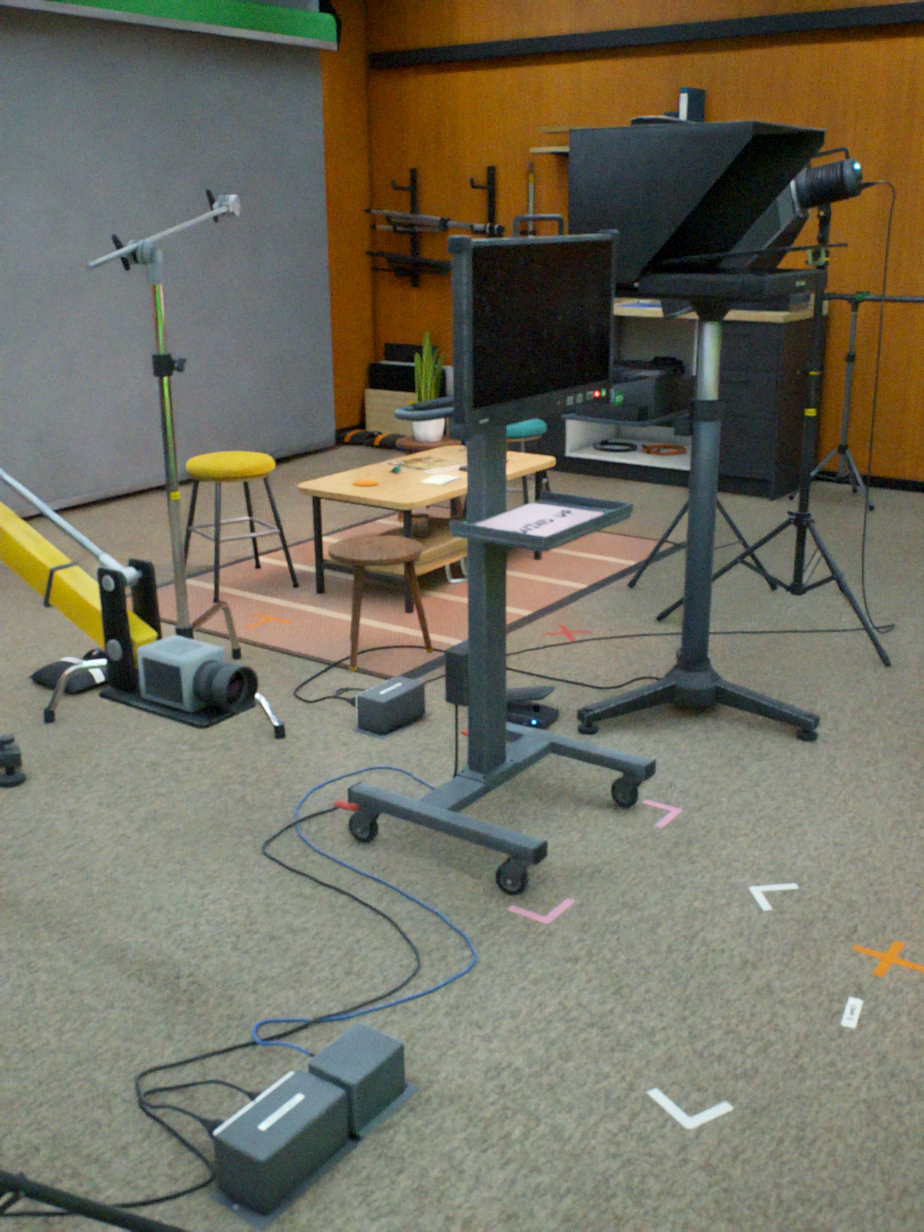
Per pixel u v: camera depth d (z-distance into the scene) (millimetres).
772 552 5305
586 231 3195
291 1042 2212
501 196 7346
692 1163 1923
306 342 7226
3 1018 2282
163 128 6141
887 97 5993
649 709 3663
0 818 3036
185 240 6374
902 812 3029
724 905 2634
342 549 3984
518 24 7004
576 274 2630
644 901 2652
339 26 6838
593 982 2376
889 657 4066
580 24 6793
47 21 5527
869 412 6428
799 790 3148
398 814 2799
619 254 3159
